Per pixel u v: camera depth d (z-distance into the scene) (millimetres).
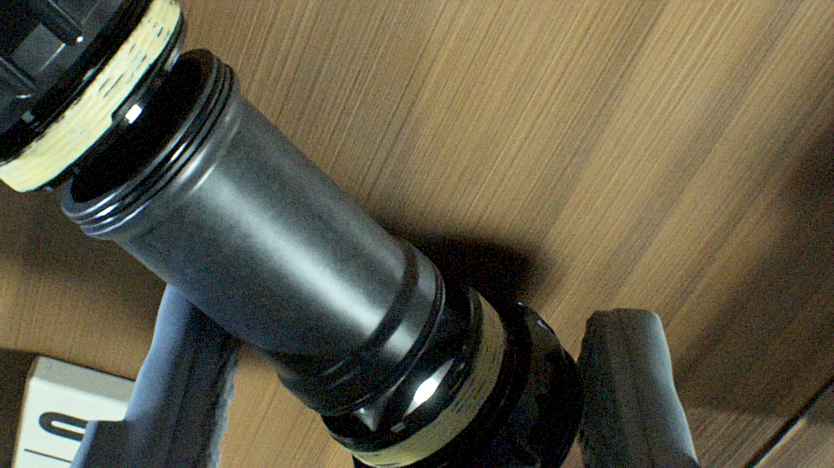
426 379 213
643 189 195
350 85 184
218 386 173
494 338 186
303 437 245
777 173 192
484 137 189
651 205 198
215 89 156
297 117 188
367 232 175
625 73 180
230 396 192
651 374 180
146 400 162
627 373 179
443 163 193
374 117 188
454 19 175
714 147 189
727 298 212
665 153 190
